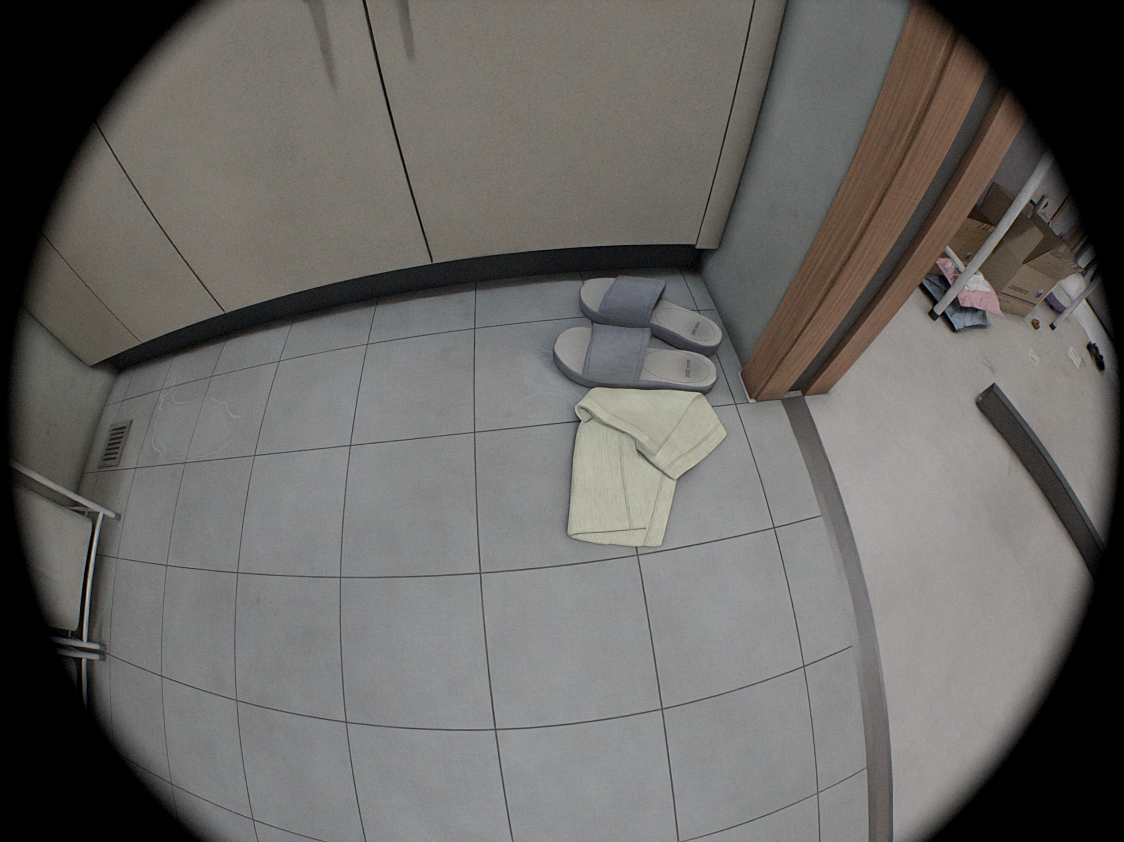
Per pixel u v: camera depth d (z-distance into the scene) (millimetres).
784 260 449
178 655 369
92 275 367
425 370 618
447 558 478
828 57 245
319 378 615
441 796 326
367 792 318
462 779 340
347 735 356
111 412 590
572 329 615
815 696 374
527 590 460
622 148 455
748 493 516
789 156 377
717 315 675
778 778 323
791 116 344
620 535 488
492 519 504
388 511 506
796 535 484
